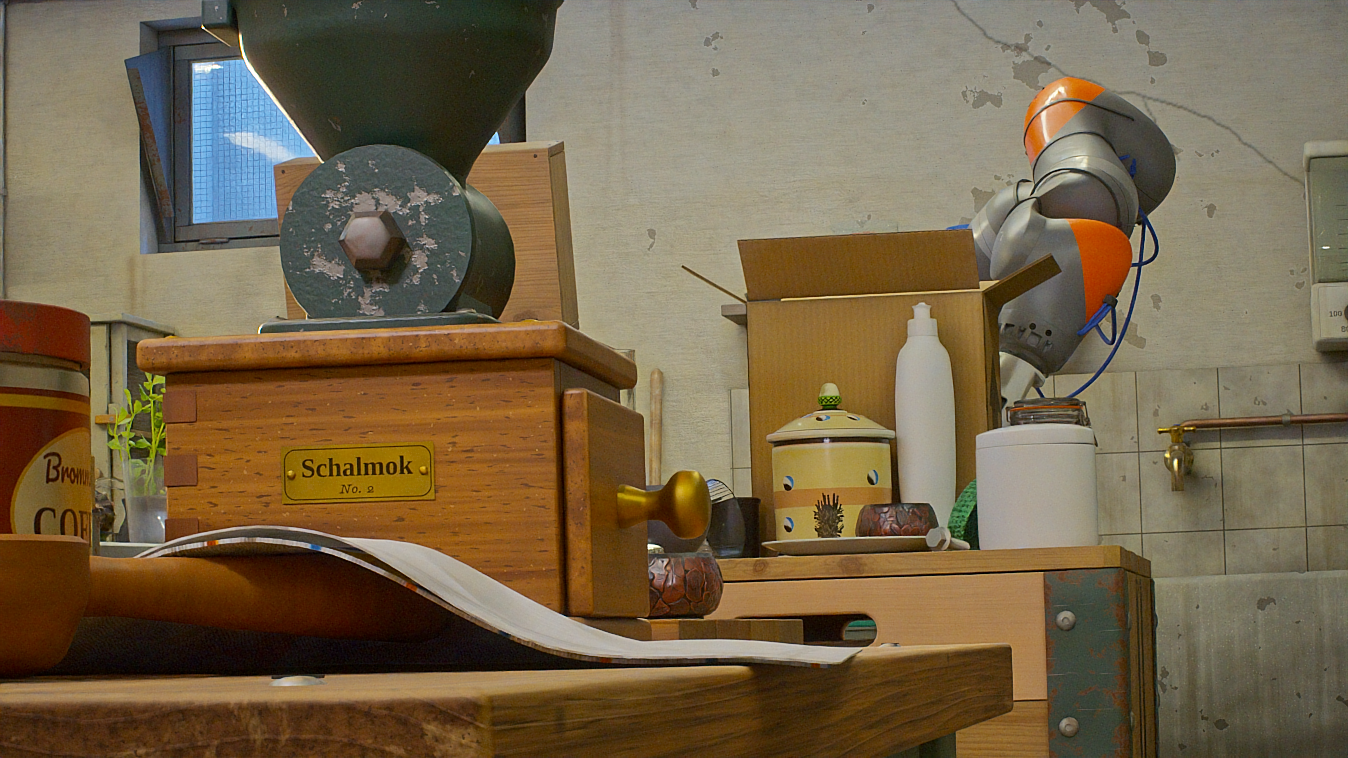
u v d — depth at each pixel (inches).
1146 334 213.99
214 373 34.20
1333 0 213.17
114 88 231.31
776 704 20.36
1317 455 210.33
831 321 131.76
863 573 112.41
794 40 220.83
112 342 218.66
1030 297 141.64
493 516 33.58
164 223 232.05
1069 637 110.54
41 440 29.38
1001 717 110.96
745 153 220.89
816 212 219.51
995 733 110.95
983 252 160.00
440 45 34.95
